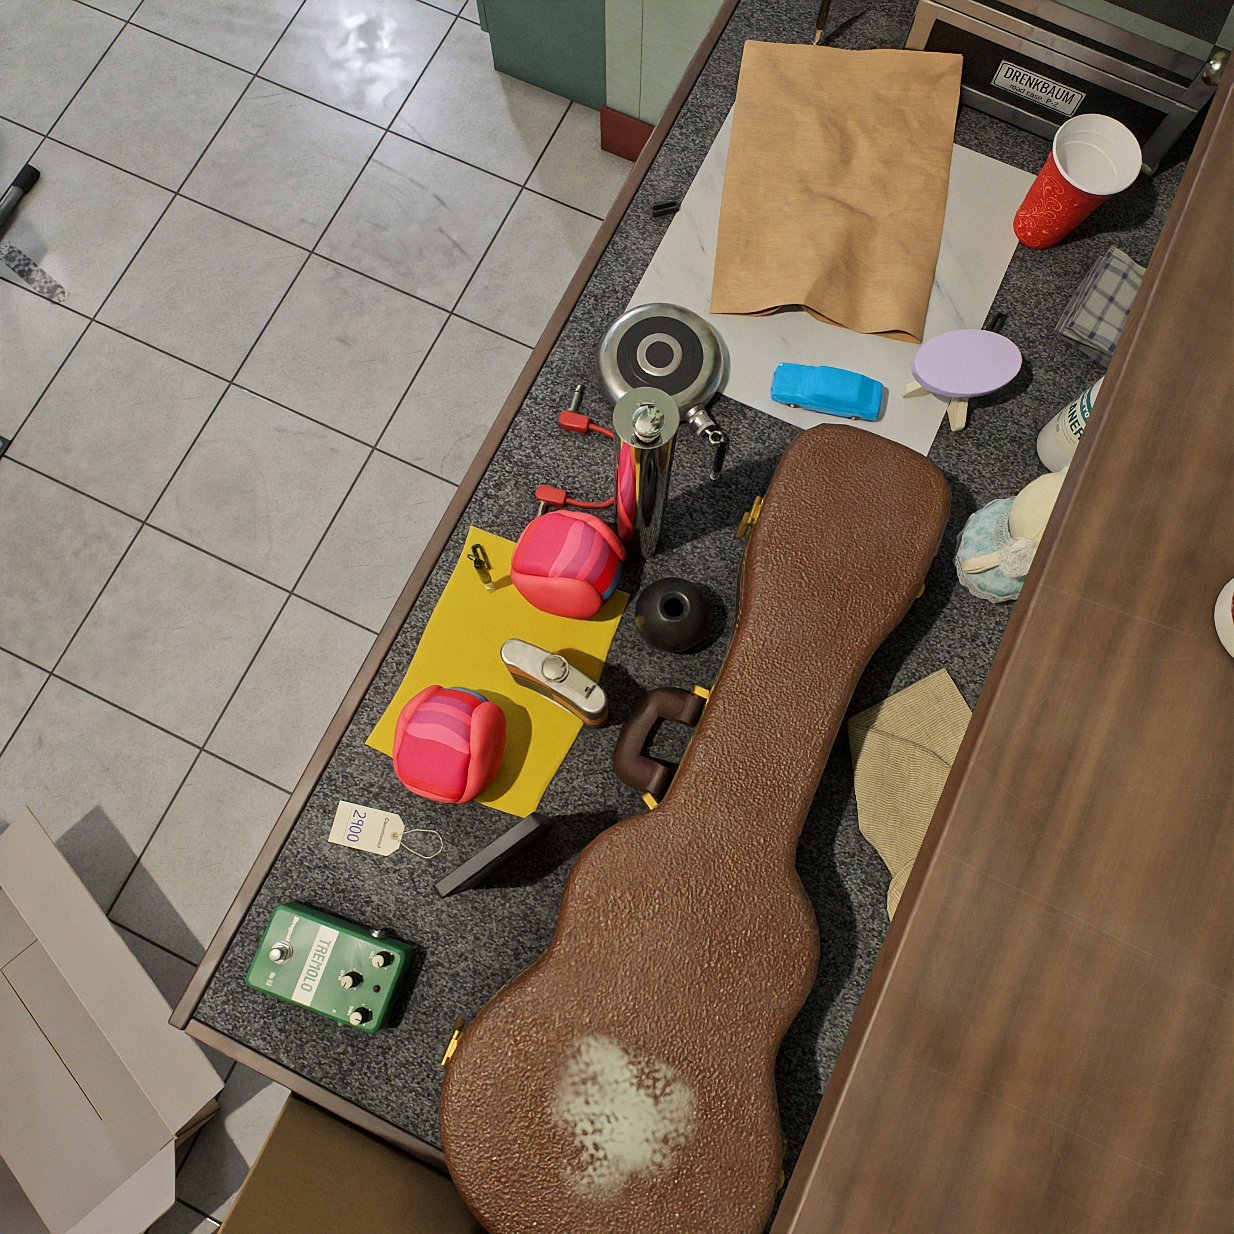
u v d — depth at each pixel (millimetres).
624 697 838
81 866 1581
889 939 375
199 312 1814
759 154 959
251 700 1644
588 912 697
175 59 1946
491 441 893
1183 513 402
